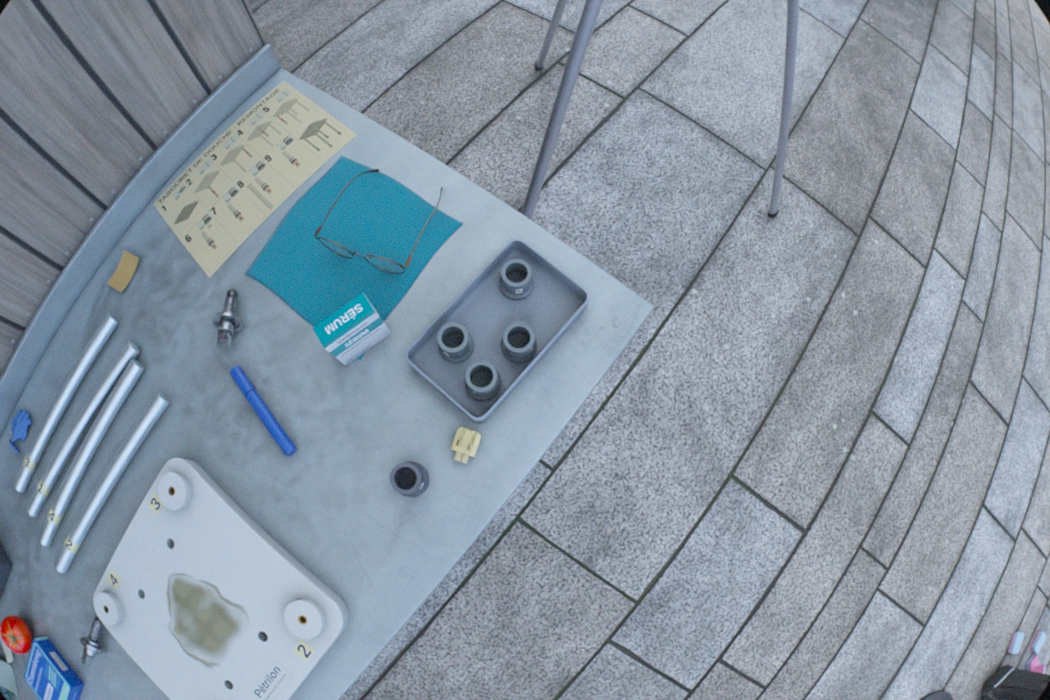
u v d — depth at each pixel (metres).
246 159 0.743
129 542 0.569
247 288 0.689
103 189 0.638
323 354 0.666
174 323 0.676
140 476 0.620
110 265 0.702
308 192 0.725
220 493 0.602
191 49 0.620
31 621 0.543
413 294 0.686
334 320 0.592
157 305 0.683
